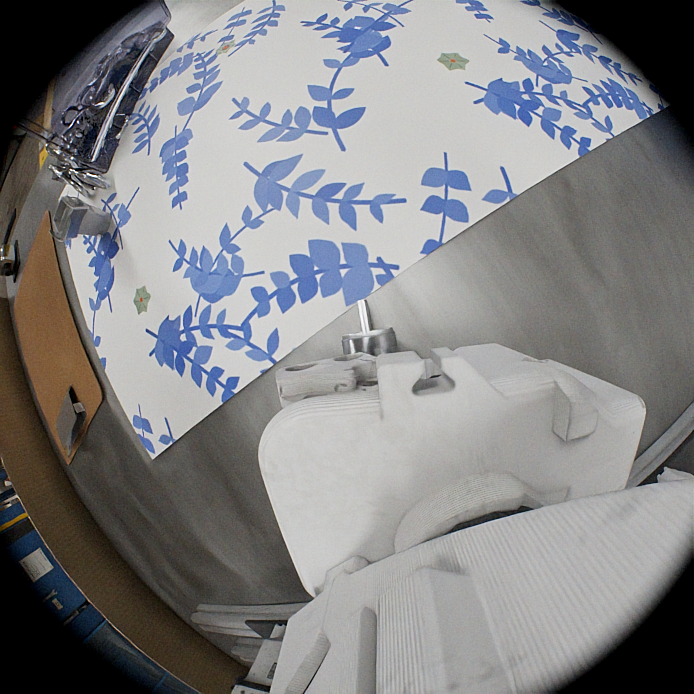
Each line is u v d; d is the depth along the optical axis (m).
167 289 0.181
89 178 0.164
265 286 0.167
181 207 0.172
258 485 0.190
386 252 0.153
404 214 0.148
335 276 0.159
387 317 0.159
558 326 0.141
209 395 0.184
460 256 0.147
